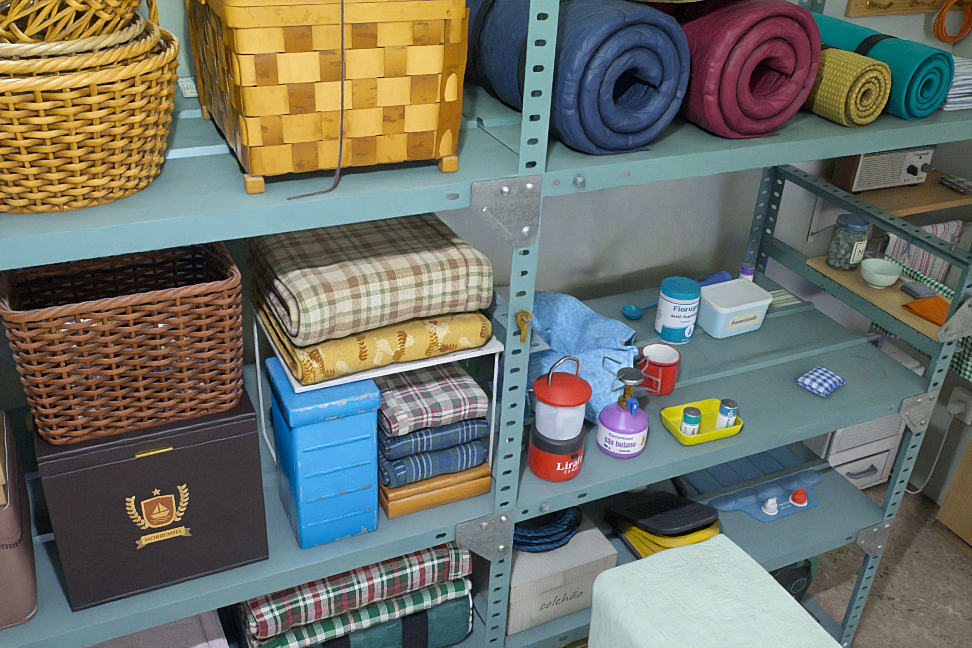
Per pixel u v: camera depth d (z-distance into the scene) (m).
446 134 1.219
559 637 1.788
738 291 2.100
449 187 1.210
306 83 1.107
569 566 1.751
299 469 1.365
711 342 2.065
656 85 1.315
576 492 1.607
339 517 1.440
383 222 1.481
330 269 1.329
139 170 1.106
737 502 2.136
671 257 2.474
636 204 2.336
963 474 2.663
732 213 2.494
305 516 1.412
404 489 1.501
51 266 1.322
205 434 1.267
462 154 1.308
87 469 1.215
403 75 1.152
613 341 1.847
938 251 1.889
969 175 2.574
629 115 1.333
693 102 1.406
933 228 2.484
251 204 1.118
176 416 1.254
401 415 1.435
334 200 1.149
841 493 2.190
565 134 1.305
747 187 2.472
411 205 1.199
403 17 1.111
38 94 0.966
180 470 1.278
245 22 1.039
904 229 1.912
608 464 1.668
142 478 1.258
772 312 2.181
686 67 1.331
